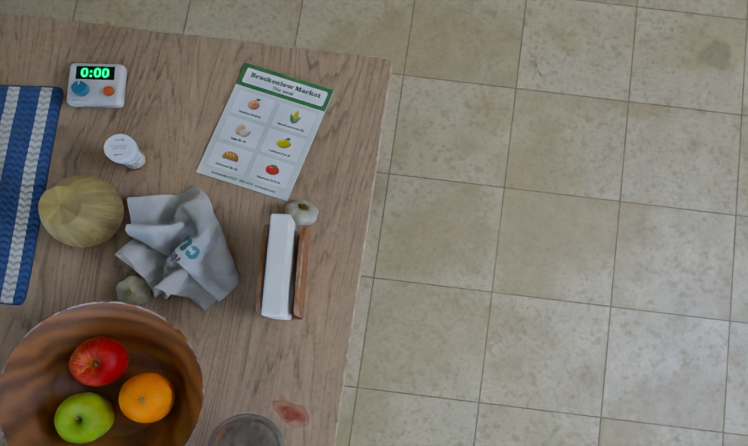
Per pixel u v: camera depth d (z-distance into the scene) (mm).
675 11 1973
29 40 1145
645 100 1927
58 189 1003
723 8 1976
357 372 1792
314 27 1956
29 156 1108
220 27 1953
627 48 1953
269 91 1130
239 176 1105
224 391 1050
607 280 1839
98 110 1125
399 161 1890
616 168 1892
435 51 1946
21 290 1071
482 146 1899
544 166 1891
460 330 1813
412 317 1817
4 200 1096
